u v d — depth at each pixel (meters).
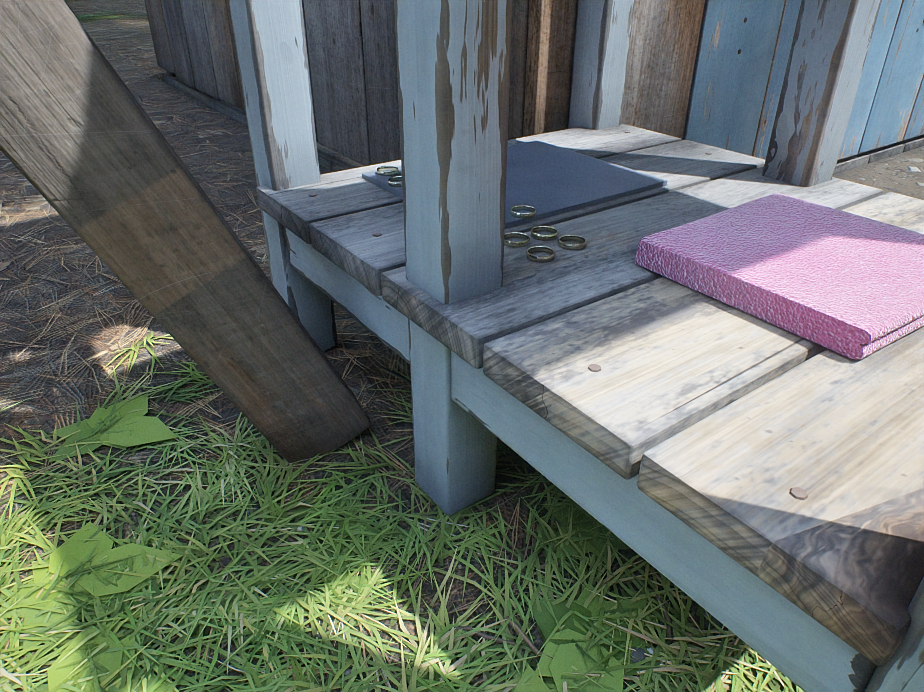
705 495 0.255
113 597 0.412
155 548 0.447
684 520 0.267
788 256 0.404
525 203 0.529
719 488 0.257
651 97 0.862
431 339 0.414
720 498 0.253
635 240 0.474
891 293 0.360
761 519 0.243
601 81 0.733
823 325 0.343
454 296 0.389
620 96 0.760
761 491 0.256
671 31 0.834
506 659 0.376
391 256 0.448
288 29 0.518
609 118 0.764
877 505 0.250
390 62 0.975
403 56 0.347
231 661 0.376
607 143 0.707
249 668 0.371
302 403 0.501
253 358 0.465
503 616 0.404
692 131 0.940
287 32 0.519
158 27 1.930
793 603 0.235
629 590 0.419
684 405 0.304
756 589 0.262
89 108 0.355
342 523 0.465
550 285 0.411
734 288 0.380
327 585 0.419
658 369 0.330
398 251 0.456
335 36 1.087
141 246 0.398
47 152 0.355
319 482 0.500
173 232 0.403
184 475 0.508
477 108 0.344
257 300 0.447
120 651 0.379
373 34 0.990
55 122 0.351
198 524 0.467
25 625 0.394
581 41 0.736
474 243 0.381
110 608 0.405
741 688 0.362
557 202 0.531
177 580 0.425
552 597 0.415
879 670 0.224
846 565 0.225
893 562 0.226
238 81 1.523
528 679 0.367
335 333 0.664
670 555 0.298
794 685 0.366
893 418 0.296
